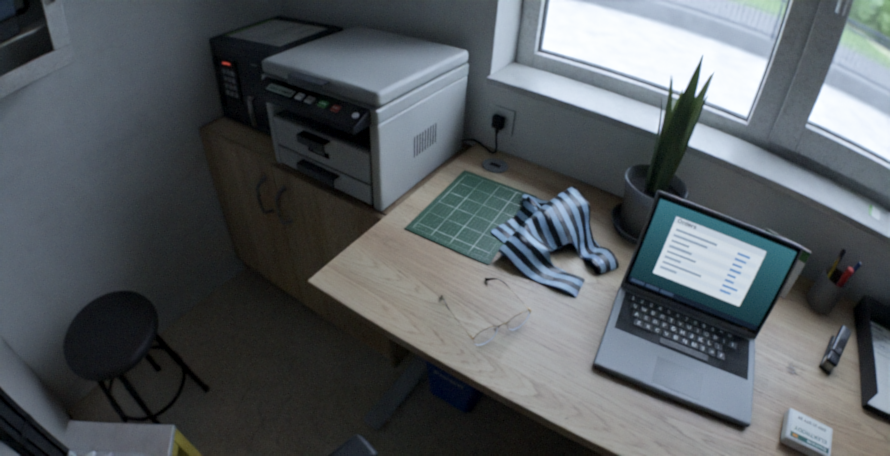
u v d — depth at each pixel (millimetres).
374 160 1028
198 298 1734
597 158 1195
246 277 1875
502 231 1054
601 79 1222
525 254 960
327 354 1615
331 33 1350
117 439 827
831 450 621
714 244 813
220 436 1317
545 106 1198
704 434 677
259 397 1449
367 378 1551
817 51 825
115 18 1018
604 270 969
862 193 923
